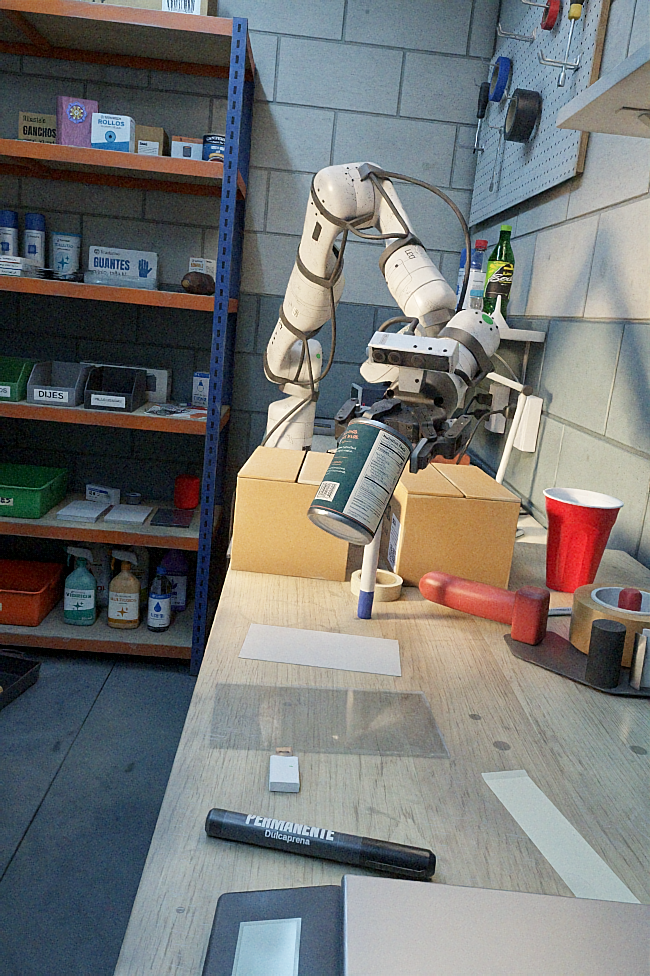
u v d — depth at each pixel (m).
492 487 0.985
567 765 0.587
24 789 1.828
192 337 2.635
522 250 1.947
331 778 0.540
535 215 1.862
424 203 2.562
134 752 2.019
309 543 0.929
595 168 1.494
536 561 1.103
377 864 0.446
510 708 0.666
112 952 1.402
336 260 1.253
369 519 0.698
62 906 1.495
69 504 2.516
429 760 0.575
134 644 2.428
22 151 2.103
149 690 2.343
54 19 2.167
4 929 1.428
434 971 0.339
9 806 1.763
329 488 0.704
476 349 0.939
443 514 0.927
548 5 1.739
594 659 0.711
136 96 2.464
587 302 1.472
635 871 0.477
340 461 0.713
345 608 0.855
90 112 2.235
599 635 0.705
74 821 1.736
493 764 0.578
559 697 0.696
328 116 2.495
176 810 0.490
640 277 1.249
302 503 0.919
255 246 2.576
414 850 0.450
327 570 0.936
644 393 1.199
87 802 1.804
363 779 0.543
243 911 0.387
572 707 0.679
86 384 2.288
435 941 0.356
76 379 2.483
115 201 2.532
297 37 2.445
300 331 1.353
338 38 2.445
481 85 2.350
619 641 0.701
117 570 2.810
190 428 2.284
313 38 2.447
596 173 1.486
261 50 2.446
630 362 1.259
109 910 1.497
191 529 2.435
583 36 1.562
